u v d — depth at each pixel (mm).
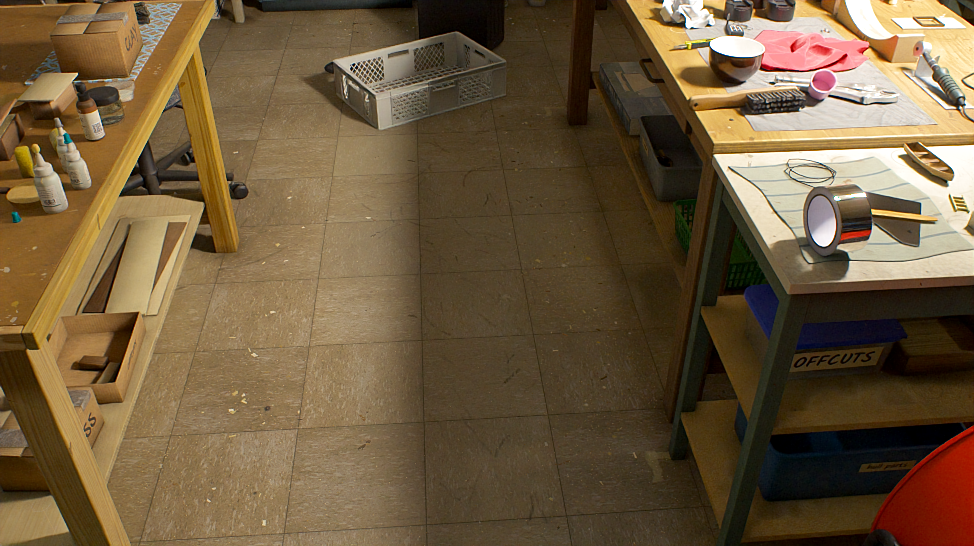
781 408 1487
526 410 2122
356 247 2692
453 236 2741
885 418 1467
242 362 2264
